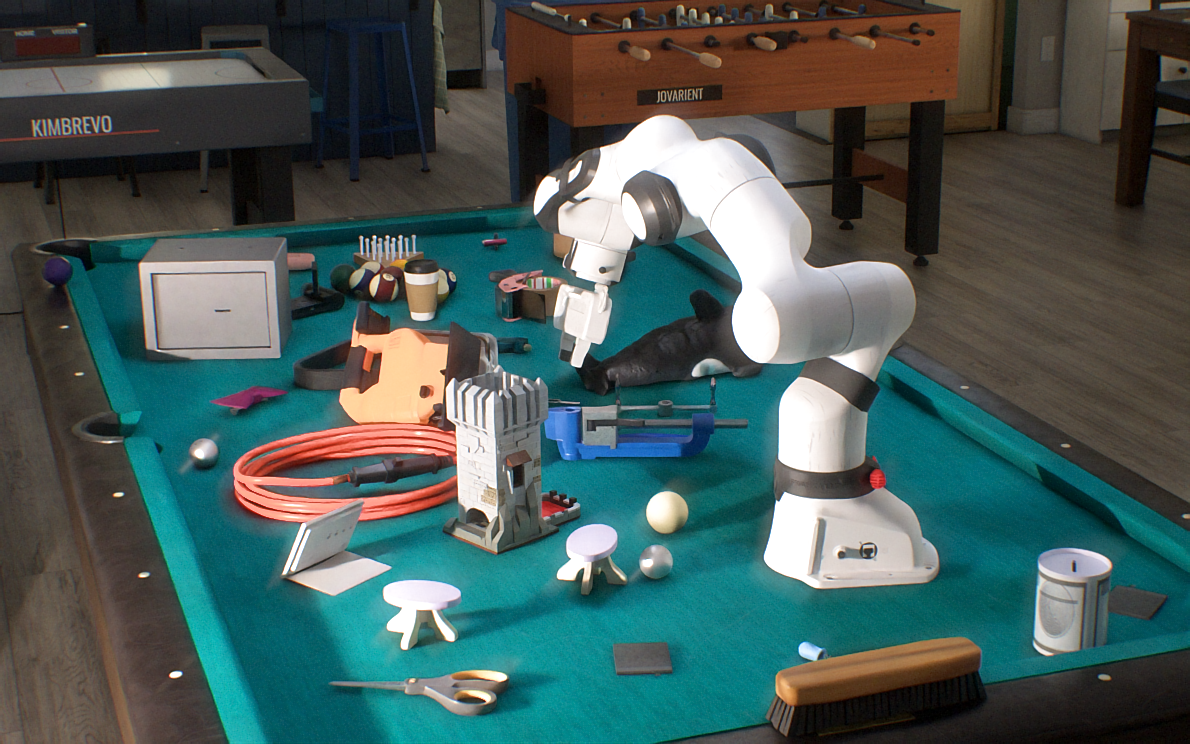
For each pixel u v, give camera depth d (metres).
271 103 5.962
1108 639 2.302
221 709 2.064
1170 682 2.113
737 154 2.522
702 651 2.277
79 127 5.792
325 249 4.150
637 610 2.387
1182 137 9.191
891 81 6.640
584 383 3.220
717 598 2.419
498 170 8.623
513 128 7.761
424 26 8.839
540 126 6.925
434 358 2.964
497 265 4.009
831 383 2.434
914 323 6.259
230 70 6.337
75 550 4.526
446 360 2.960
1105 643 2.292
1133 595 2.410
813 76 6.536
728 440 2.975
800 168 8.610
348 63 8.774
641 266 3.992
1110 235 7.365
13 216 7.812
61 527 4.662
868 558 2.468
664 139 2.683
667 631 2.329
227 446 2.969
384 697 2.174
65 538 4.596
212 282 3.360
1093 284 6.695
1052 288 6.651
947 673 2.043
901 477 2.818
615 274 3.105
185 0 8.454
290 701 2.167
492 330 3.556
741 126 9.590
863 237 7.375
